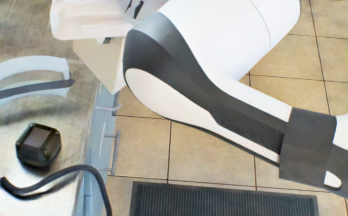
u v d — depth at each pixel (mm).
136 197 2381
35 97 1396
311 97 2830
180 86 600
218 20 617
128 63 624
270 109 581
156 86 612
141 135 2603
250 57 640
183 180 2457
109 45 919
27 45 1525
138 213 2330
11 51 1496
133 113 2687
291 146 564
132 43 622
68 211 1194
